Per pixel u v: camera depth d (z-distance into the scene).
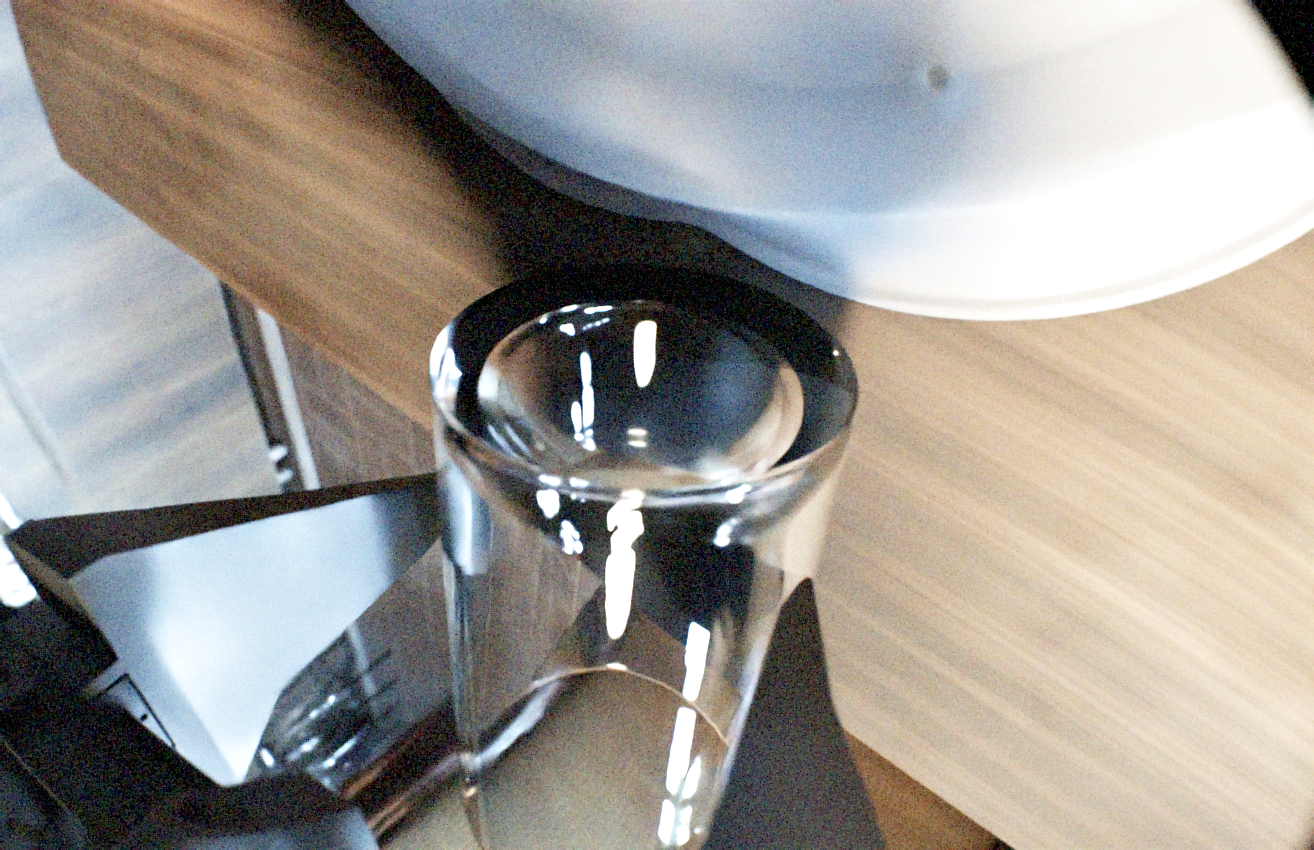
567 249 0.171
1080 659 0.143
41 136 1.417
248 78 0.214
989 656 0.159
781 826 0.067
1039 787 0.172
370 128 0.191
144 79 0.257
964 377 0.127
